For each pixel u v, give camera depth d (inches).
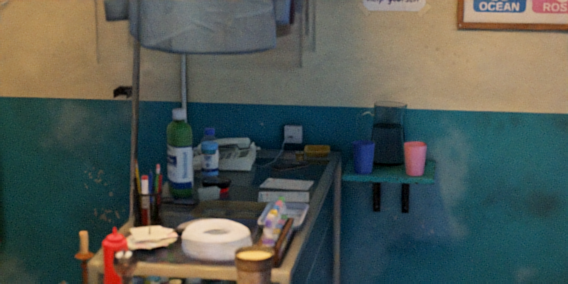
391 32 146.51
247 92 151.06
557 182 147.72
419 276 153.27
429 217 151.25
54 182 157.92
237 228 108.67
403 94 148.08
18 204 159.43
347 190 152.06
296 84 149.85
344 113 149.78
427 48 146.30
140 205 116.13
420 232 151.88
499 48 144.98
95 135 155.52
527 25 143.22
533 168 147.77
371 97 148.78
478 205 149.92
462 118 147.66
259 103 151.16
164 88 152.61
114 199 157.20
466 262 151.88
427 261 152.64
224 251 105.22
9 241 160.89
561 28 142.70
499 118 146.96
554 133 146.37
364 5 146.21
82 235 96.58
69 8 152.05
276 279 103.69
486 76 146.00
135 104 140.97
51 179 157.89
